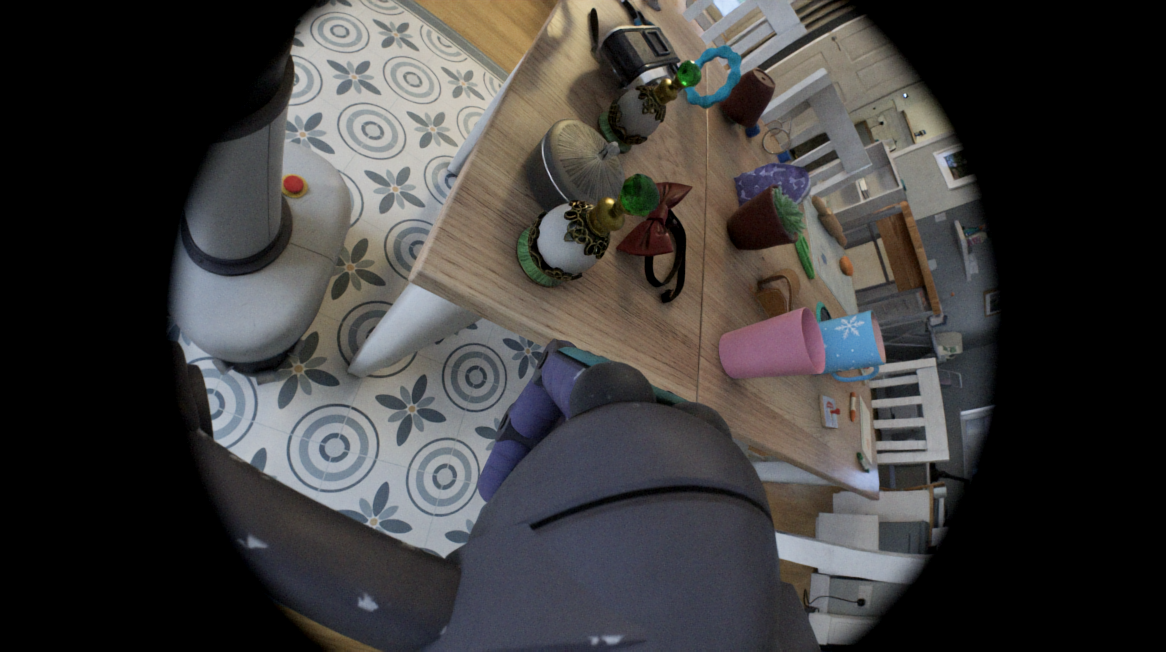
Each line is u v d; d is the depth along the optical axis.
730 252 0.522
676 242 0.425
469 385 0.993
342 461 0.754
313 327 0.776
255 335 0.509
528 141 0.306
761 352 0.389
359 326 0.843
